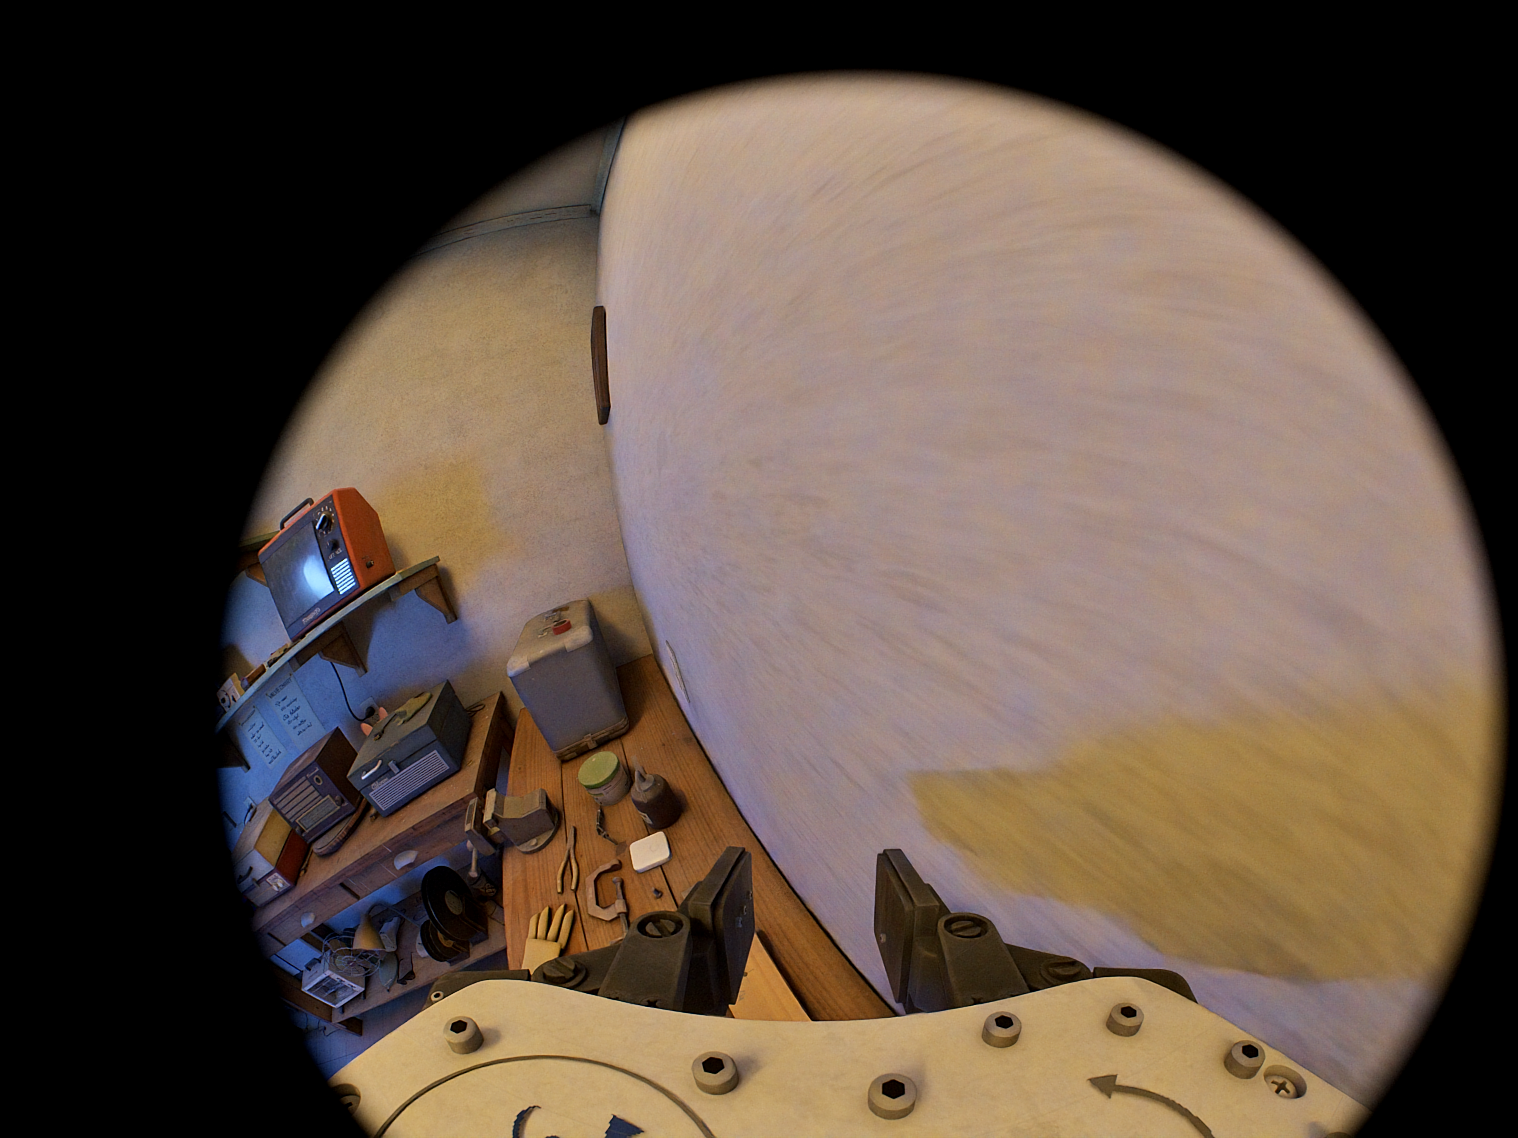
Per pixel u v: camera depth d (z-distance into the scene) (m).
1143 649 0.052
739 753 0.407
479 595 0.690
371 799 0.350
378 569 0.314
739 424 0.124
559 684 0.658
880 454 0.079
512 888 0.466
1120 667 0.057
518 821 0.515
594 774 0.633
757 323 0.083
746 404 0.113
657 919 0.058
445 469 0.426
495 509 0.609
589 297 0.394
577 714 0.721
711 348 0.113
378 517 0.295
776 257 0.058
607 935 0.446
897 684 0.115
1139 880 0.066
